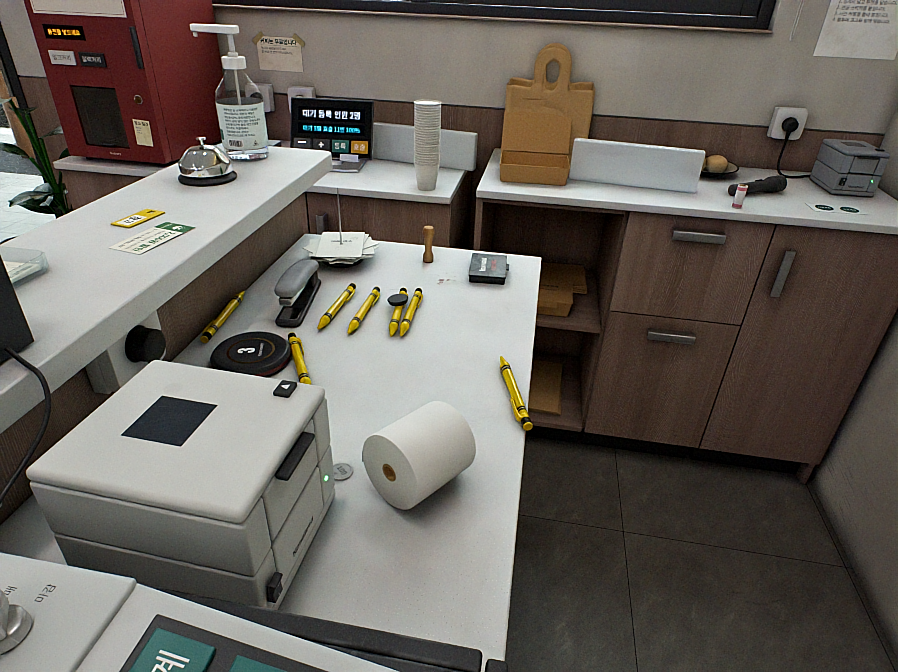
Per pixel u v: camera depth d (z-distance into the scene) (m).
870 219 1.430
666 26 1.645
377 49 1.828
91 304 0.548
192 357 0.759
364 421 0.661
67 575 0.289
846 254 1.466
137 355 0.615
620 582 1.542
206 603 0.350
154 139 1.656
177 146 1.733
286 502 0.444
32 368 0.453
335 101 1.720
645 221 1.513
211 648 0.271
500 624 0.458
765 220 1.439
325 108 1.724
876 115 1.680
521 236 2.044
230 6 1.823
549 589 1.517
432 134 1.519
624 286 1.615
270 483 0.414
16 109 1.850
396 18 1.773
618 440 1.965
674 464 1.929
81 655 0.257
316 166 0.976
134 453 0.417
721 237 1.473
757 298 1.565
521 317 0.877
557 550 1.622
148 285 0.585
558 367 2.156
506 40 1.751
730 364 1.679
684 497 1.806
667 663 1.362
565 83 1.626
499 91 1.827
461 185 1.753
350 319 0.856
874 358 1.622
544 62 1.607
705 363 1.692
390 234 1.671
